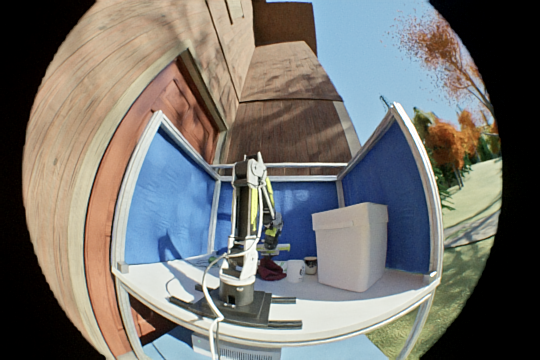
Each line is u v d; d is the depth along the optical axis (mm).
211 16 799
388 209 504
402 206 411
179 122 927
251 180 396
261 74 2428
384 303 173
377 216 393
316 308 260
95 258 237
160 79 640
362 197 774
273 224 551
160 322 426
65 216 119
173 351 198
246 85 2301
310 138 1640
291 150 1604
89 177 238
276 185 1225
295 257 968
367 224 349
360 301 234
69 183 153
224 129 1633
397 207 447
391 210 482
